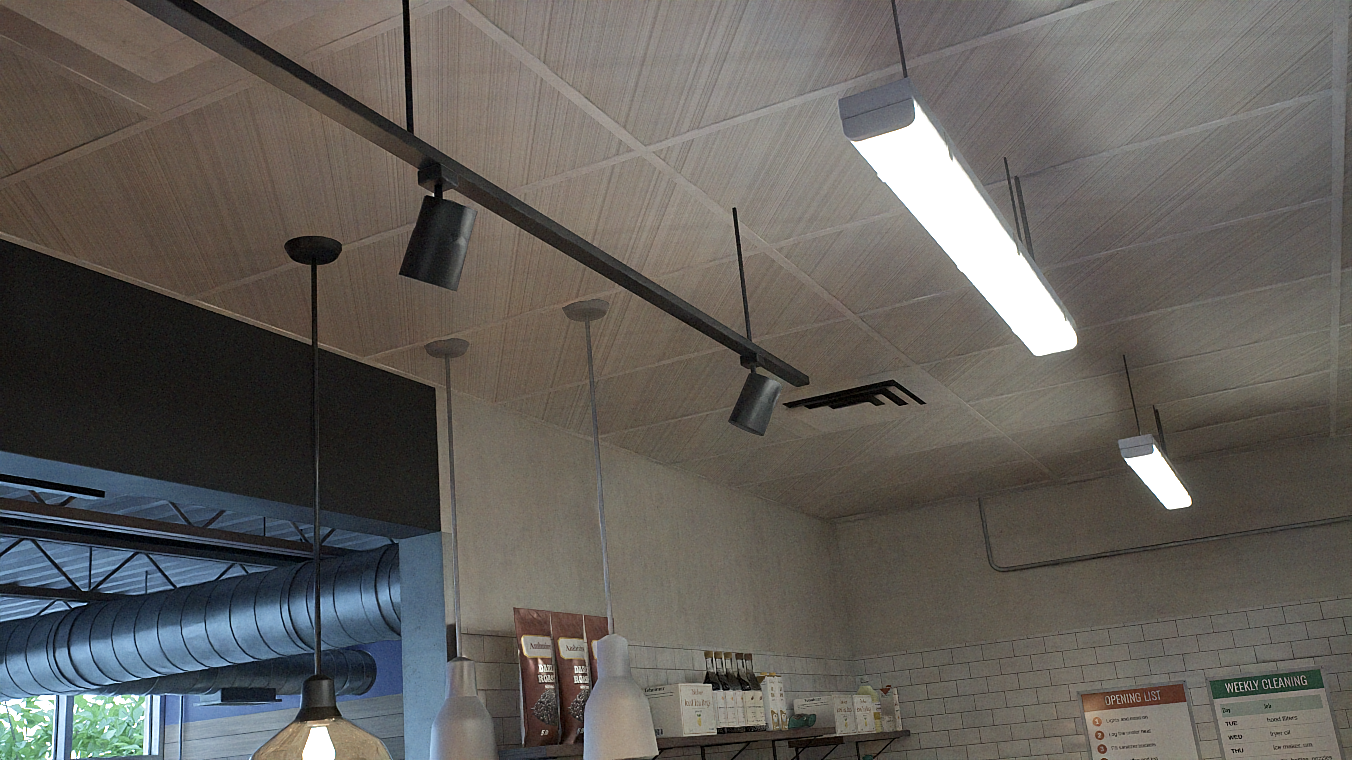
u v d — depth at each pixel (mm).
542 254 2852
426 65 2055
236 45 1363
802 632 5974
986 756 6129
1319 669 5565
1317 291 3655
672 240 2846
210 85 2046
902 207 2790
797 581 6060
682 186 2571
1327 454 5746
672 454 4848
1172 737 5771
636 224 2742
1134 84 2346
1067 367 4187
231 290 2880
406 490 3496
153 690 5874
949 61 2201
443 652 3501
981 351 3900
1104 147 2594
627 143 2370
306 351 3248
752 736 4582
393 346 3353
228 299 2930
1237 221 3051
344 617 4266
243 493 2944
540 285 3033
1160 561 5968
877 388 4169
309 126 2207
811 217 2795
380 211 2560
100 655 4748
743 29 2041
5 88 2003
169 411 2797
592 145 2374
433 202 1628
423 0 1879
